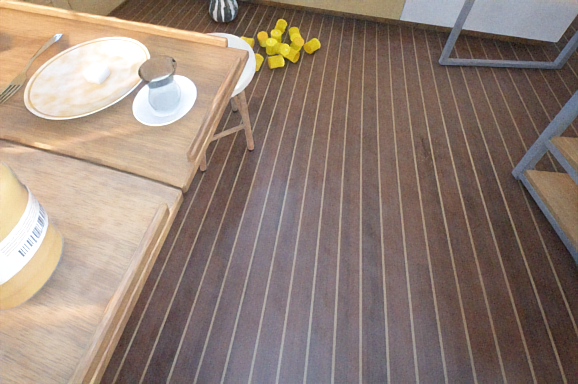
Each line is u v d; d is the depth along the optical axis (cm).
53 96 61.0
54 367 35.1
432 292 98.4
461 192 119.1
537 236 109.7
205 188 120.4
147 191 47.1
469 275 101.6
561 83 158.1
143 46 69.4
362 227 110.1
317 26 195.4
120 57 69.0
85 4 181.3
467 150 131.2
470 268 102.8
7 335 37.2
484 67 166.1
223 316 94.9
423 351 89.9
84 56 69.2
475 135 136.4
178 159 50.5
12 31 78.6
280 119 142.3
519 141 134.7
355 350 89.8
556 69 165.0
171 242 108.3
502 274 102.1
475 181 122.1
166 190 47.0
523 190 120.3
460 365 88.3
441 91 154.0
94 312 37.9
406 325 93.3
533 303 97.5
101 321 35.3
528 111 145.8
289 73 164.2
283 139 134.6
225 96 59.0
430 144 132.9
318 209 114.1
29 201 35.5
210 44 71.6
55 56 67.9
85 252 42.1
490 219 112.9
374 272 101.5
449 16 175.5
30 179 49.7
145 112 56.7
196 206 116.0
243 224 111.1
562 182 116.3
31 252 36.1
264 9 212.1
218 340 91.6
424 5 176.0
